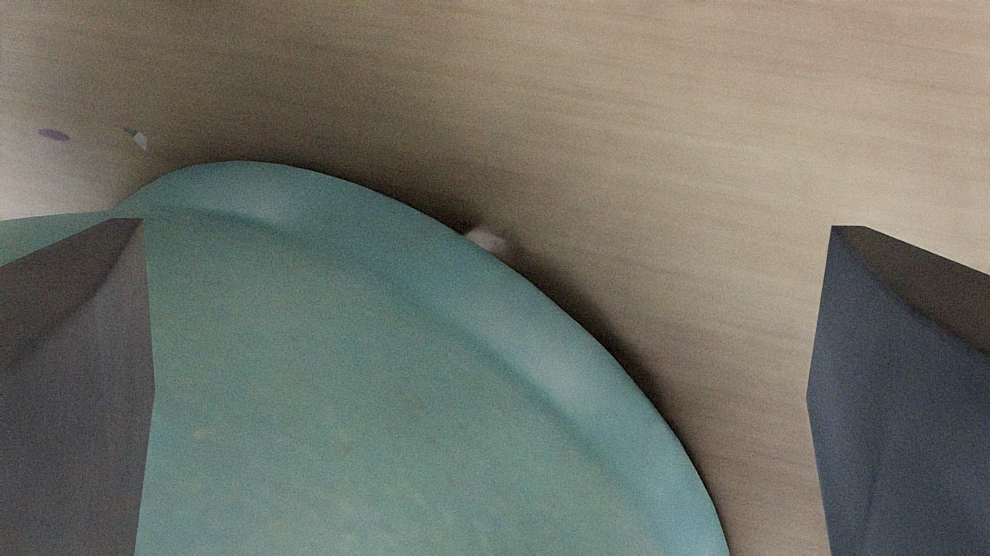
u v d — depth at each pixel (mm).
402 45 223
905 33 183
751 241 213
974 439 78
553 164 222
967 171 190
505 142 224
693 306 225
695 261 220
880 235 97
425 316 223
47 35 260
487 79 219
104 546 91
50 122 274
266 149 250
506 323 227
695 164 210
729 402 233
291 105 241
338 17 226
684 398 237
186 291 207
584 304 236
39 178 285
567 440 222
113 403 91
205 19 239
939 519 82
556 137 219
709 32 196
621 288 230
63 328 82
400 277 227
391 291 225
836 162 198
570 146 219
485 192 232
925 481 83
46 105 272
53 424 82
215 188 243
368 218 234
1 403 75
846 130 195
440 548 191
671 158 211
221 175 246
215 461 186
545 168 223
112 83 259
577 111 214
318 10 227
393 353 211
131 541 98
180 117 256
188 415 189
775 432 232
